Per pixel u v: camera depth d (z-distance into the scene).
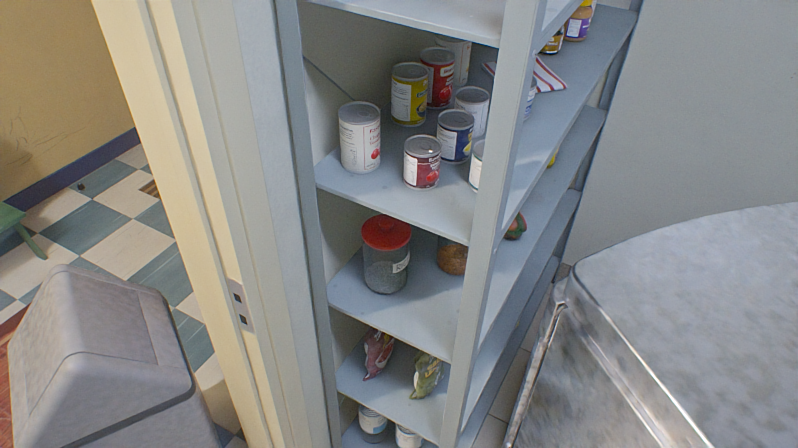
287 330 1.184
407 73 1.091
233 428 1.898
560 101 1.235
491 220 0.830
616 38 1.502
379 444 1.733
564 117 1.183
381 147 1.082
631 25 1.579
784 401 0.939
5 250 2.512
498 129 0.729
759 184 1.808
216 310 1.120
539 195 1.524
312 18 0.906
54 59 2.593
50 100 2.643
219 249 0.958
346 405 1.747
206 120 0.769
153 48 0.707
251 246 0.958
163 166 0.886
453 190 0.985
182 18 0.674
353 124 0.946
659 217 2.060
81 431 1.206
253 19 0.787
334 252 1.284
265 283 1.039
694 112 1.777
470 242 0.880
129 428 1.280
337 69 1.025
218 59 0.737
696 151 1.847
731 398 0.941
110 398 1.191
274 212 1.005
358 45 1.061
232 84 0.777
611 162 2.025
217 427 1.900
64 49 2.618
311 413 1.508
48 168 2.754
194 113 0.759
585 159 2.034
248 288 1.010
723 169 1.838
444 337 1.158
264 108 0.877
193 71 0.718
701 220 1.289
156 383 1.238
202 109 0.755
